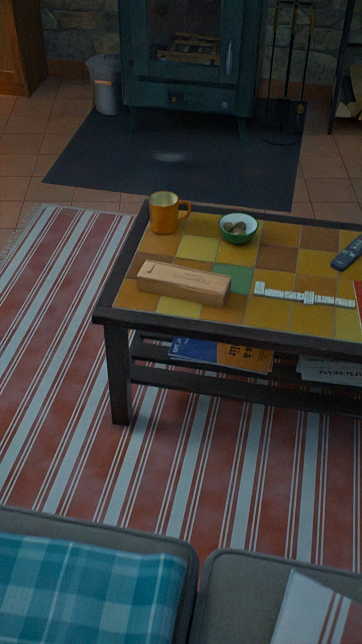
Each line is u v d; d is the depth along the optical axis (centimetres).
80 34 355.7
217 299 160.5
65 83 365.5
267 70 348.4
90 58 330.5
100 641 101.3
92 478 175.8
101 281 237.4
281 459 181.0
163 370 183.7
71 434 186.4
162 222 181.3
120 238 257.2
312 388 200.4
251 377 184.0
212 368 184.8
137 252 178.6
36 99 349.9
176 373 182.9
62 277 238.8
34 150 309.1
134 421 190.1
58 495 171.8
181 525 165.9
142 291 166.2
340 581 111.7
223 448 183.5
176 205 179.8
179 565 109.3
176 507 169.6
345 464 180.1
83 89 360.1
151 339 194.9
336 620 96.4
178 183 288.4
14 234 258.8
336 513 169.0
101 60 325.6
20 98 350.9
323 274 172.2
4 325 219.5
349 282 169.9
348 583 111.4
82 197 279.5
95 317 159.5
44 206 273.6
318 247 181.1
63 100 349.5
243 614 106.9
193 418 191.2
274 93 353.9
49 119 333.1
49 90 358.4
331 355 152.3
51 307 226.5
